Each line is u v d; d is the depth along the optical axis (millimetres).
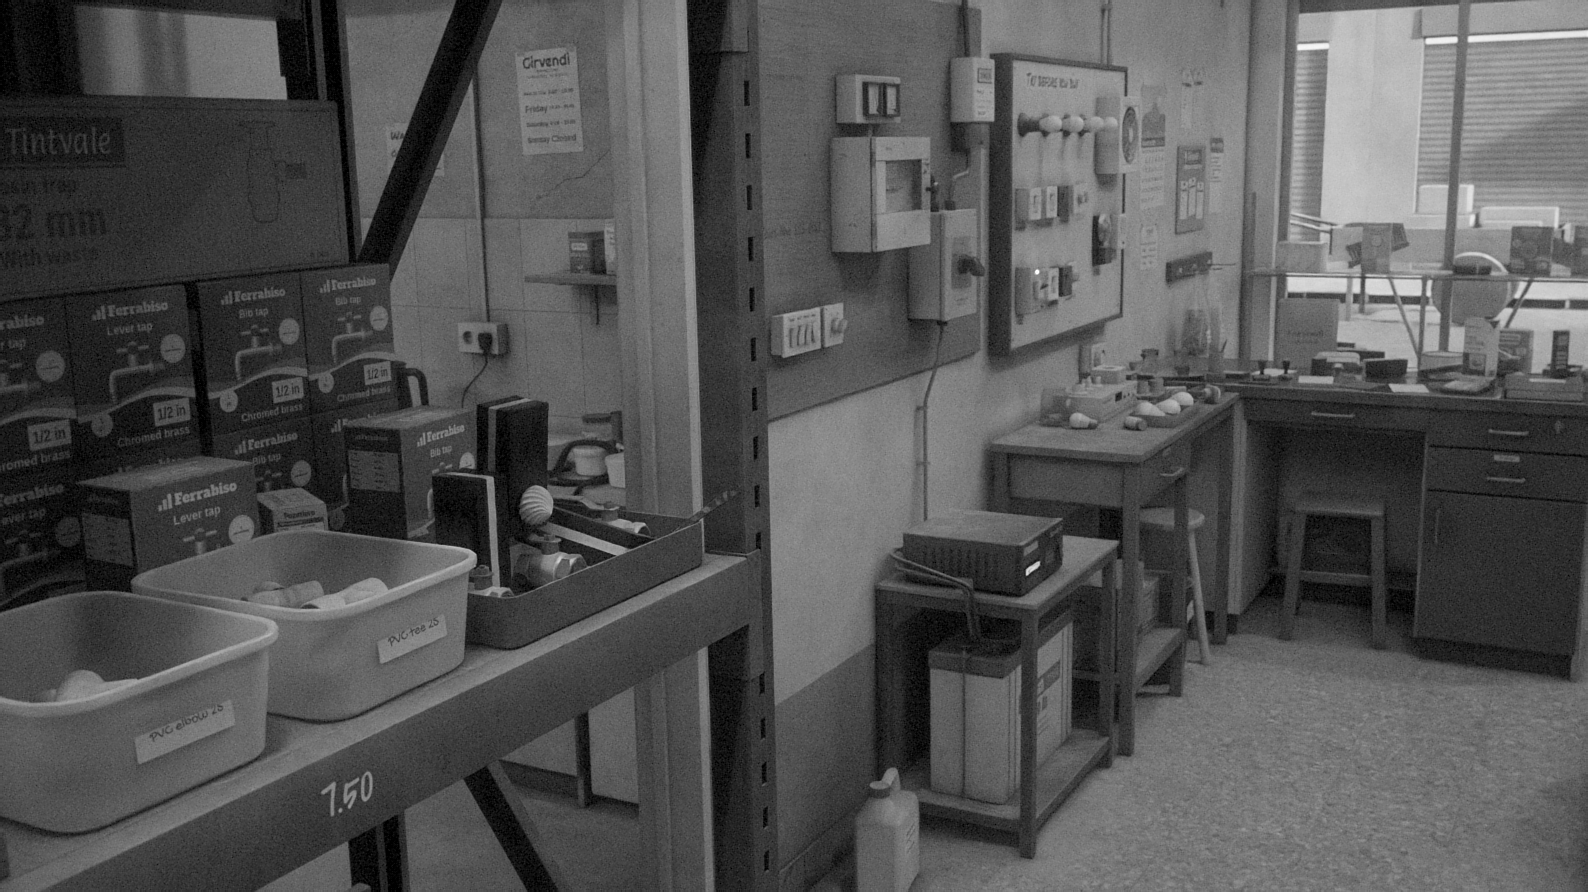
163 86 1804
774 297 3085
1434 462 4710
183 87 1829
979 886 3440
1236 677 4746
